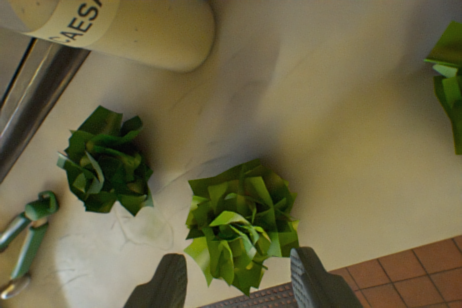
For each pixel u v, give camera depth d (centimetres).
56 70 22.4
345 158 14.8
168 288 8.6
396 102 13.1
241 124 16.9
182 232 21.9
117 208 24.7
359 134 14.2
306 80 14.5
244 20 15.0
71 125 24.2
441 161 12.9
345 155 14.8
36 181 29.5
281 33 14.4
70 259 31.1
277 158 16.5
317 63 14.1
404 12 12.0
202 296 23.1
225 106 17.1
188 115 18.5
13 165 33.6
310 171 15.9
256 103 16.1
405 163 13.6
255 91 15.9
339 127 14.5
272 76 15.3
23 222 28.9
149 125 20.2
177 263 10.2
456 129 10.4
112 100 21.1
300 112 15.2
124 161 18.2
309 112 14.9
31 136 29.7
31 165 29.0
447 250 93.2
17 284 34.3
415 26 11.9
